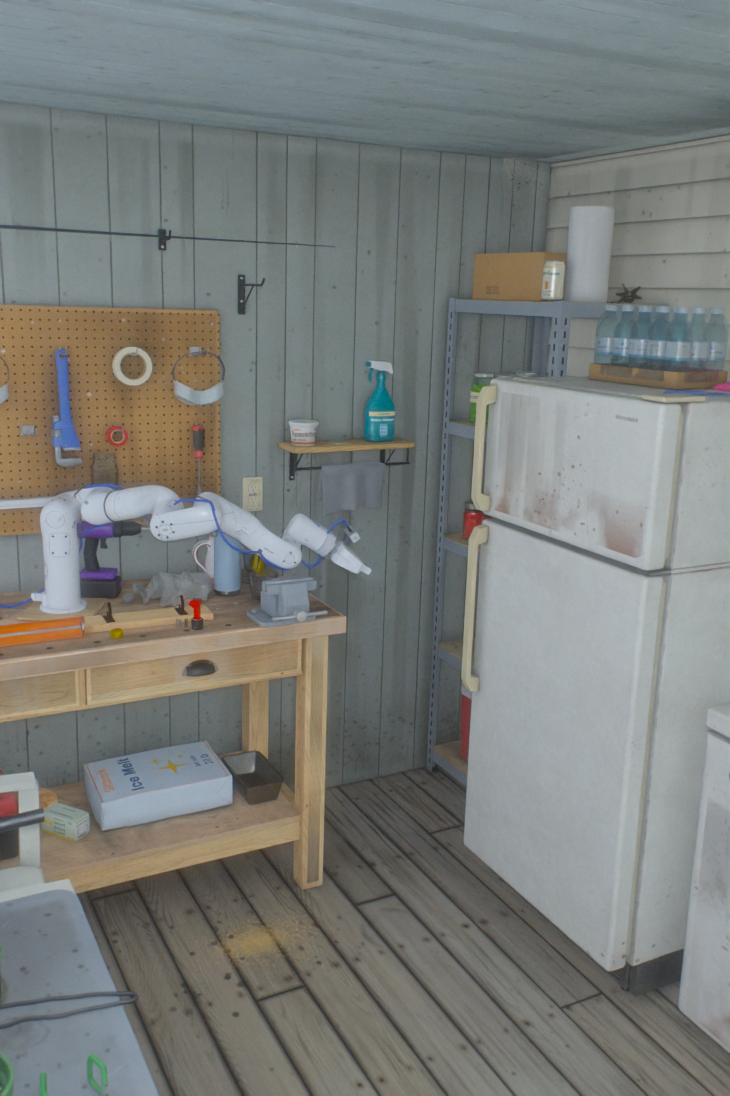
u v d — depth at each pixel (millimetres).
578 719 2615
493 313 3296
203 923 2950
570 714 2642
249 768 3328
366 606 3666
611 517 2438
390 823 3532
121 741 3341
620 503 2406
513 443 2764
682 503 2355
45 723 3208
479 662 3005
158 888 3114
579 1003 2670
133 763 3148
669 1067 2464
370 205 3327
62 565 2823
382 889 3142
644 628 2388
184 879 3162
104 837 2924
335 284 3331
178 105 2711
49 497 3021
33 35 2015
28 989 1558
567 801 2685
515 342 3710
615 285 3373
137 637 2698
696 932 2525
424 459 3641
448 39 1927
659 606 2397
